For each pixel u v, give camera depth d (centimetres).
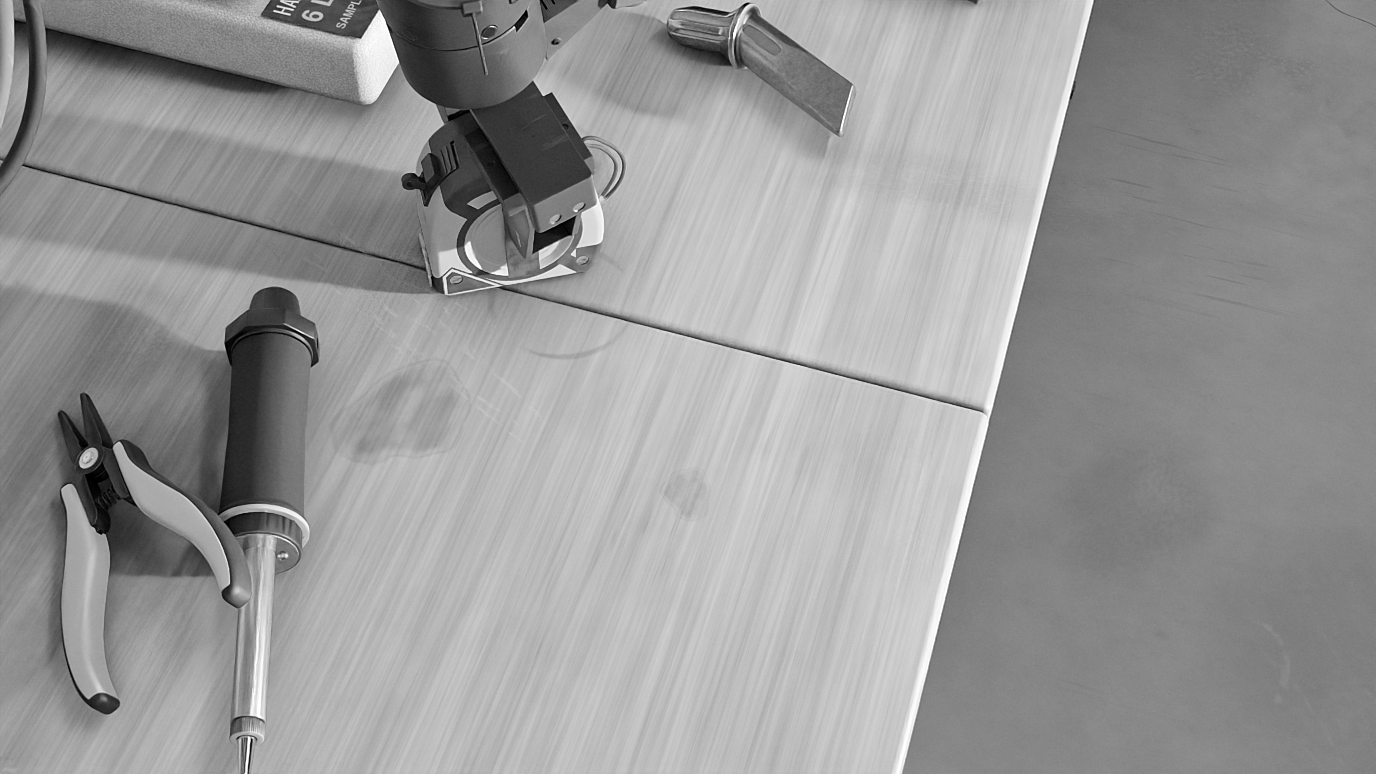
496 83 65.7
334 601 68.6
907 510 71.9
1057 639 171.2
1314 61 222.7
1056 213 205.5
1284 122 215.9
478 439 73.5
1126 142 213.0
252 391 70.5
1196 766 163.5
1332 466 184.7
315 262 79.1
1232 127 215.1
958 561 176.3
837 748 65.4
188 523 66.0
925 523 71.6
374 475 72.2
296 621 68.0
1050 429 186.5
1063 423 187.1
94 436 71.0
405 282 78.5
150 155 82.8
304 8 82.1
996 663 169.4
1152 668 169.6
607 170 83.1
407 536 70.5
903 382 76.0
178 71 86.3
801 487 72.5
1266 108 217.3
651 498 71.9
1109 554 177.3
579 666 67.2
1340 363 193.1
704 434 74.0
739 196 82.3
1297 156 212.4
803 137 84.8
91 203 80.8
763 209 81.9
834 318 78.0
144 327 76.5
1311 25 226.8
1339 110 217.4
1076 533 178.7
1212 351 193.6
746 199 82.2
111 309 77.1
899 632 68.5
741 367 76.2
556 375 75.6
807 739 65.6
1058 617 172.7
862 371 76.3
